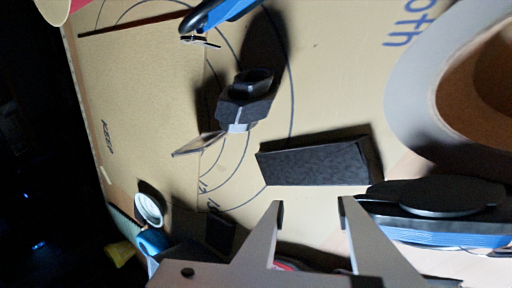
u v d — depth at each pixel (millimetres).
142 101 386
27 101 2227
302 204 247
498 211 124
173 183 429
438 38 120
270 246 140
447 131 131
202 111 295
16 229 4930
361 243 118
